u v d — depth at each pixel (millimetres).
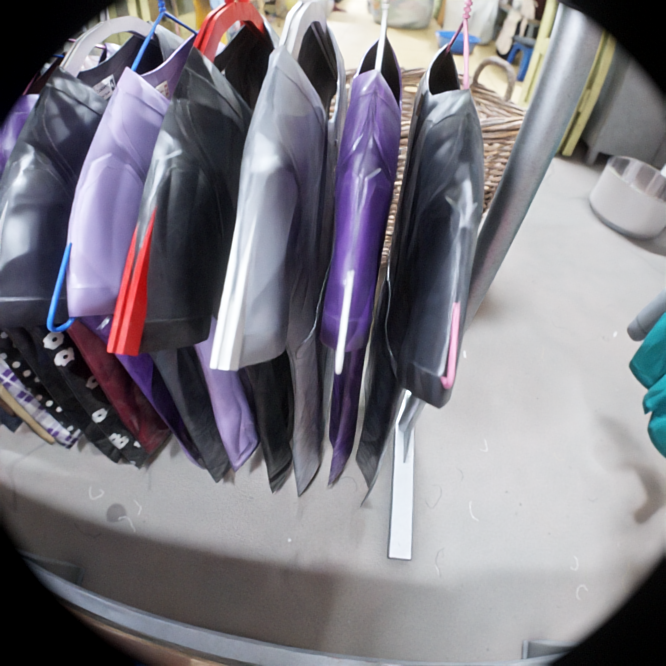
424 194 190
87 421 513
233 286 154
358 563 557
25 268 180
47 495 584
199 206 184
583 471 658
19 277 178
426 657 471
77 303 177
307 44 265
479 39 2679
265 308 172
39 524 549
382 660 351
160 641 462
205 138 178
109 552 539
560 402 754
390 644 483
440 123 186
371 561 560
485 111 826
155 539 561
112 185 183
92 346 373
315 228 253
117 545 548
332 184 293
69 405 473
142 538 559
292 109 171
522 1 2622
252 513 599
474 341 851
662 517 590
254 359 172
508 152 766
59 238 201
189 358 398
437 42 2965
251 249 158
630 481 642
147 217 157
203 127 176
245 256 155
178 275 177
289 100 169
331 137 253
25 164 170
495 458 675
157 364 352
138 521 576
